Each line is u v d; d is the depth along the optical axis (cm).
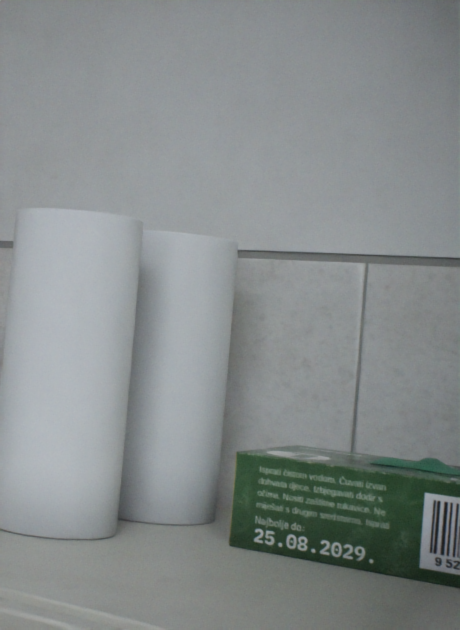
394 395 97.3
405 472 80.4
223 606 65.1
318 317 101.6
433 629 64.1
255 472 84.2
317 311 101.7
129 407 92.7
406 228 97.9
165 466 92.0
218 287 94.0
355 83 101.4
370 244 99.5
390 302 98.2
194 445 92.8
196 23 110.8
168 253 92.6
